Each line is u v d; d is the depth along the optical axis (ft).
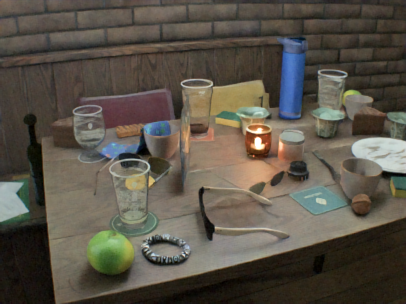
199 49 5.822
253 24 6.124
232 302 5.352
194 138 3.933
